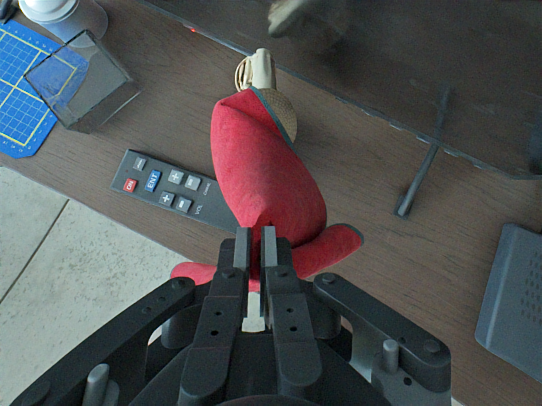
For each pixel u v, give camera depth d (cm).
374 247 56.4
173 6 51.9
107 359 15.1
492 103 35.4
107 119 57.8
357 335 17.1
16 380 94.2
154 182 54.0
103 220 103.2
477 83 33.1
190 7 49.1
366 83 45.7
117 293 99.1
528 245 55.0
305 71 52.3
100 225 102.8
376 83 44.2
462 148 52.2
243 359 15.0
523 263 54.2
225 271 19.1
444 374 15.1
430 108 43.7
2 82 57.6
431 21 27.6
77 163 55.8
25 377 94.4
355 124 60.9
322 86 55.4
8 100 57.0
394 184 59.0
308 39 41.2
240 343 15.7
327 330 18.5
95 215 103.3
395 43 33.1
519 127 37.6
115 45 60.8
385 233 57.0
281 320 15.9
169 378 14.4
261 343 15.7
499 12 23.4
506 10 23.0
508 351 51.2
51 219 102.2
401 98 45.0
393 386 15.2
